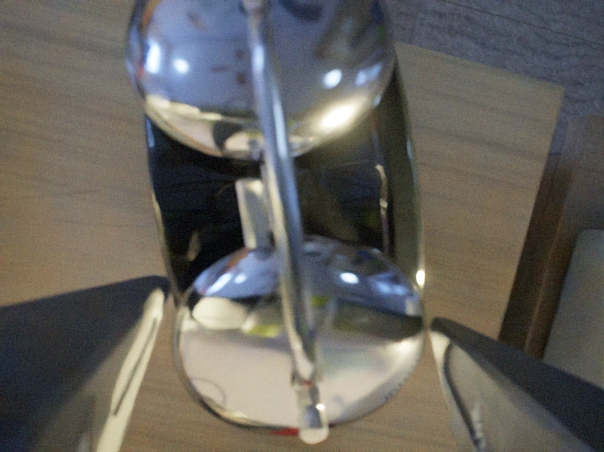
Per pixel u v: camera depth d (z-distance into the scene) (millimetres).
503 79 226
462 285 234
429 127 227
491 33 978
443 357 96
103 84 217
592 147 293
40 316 67
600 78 998
